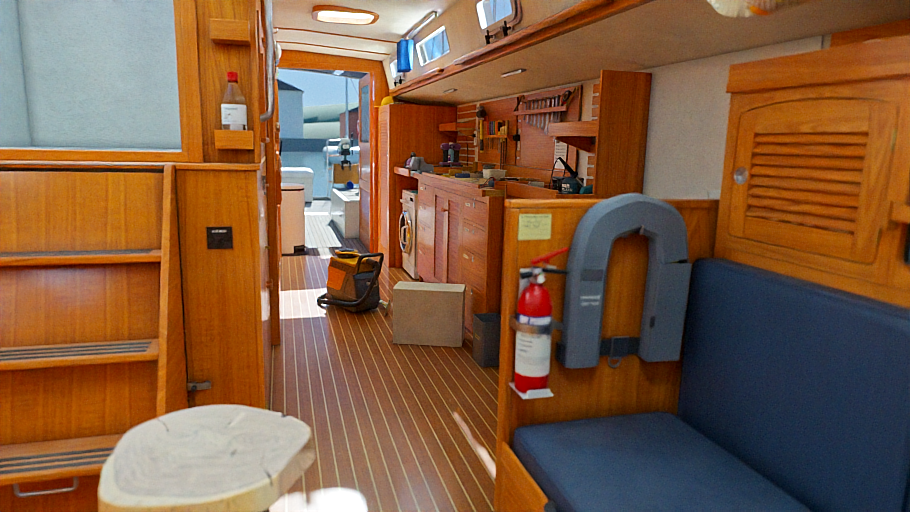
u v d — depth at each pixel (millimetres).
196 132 1994
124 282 1835
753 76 1454
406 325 3395
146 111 2941
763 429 1357
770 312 1337
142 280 1849
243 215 1996
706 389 1546
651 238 1533
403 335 3407
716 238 1610
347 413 2529
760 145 1470
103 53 2849
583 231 1460
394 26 4095
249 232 2011
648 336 1575
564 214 1494
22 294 1761
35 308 1765
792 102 1361
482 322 3046
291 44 5211
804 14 1630
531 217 1470
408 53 4340
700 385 1570
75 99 2852
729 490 1261
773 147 1427
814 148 1317
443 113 5364
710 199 1613
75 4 2784
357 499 1924
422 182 4597
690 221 1603
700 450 1434
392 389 2785
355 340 3458
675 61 2380
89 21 2811
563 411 1597
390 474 2073
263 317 2201
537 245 1490
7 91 2599
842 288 1250
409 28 4120
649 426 1550
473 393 2761
